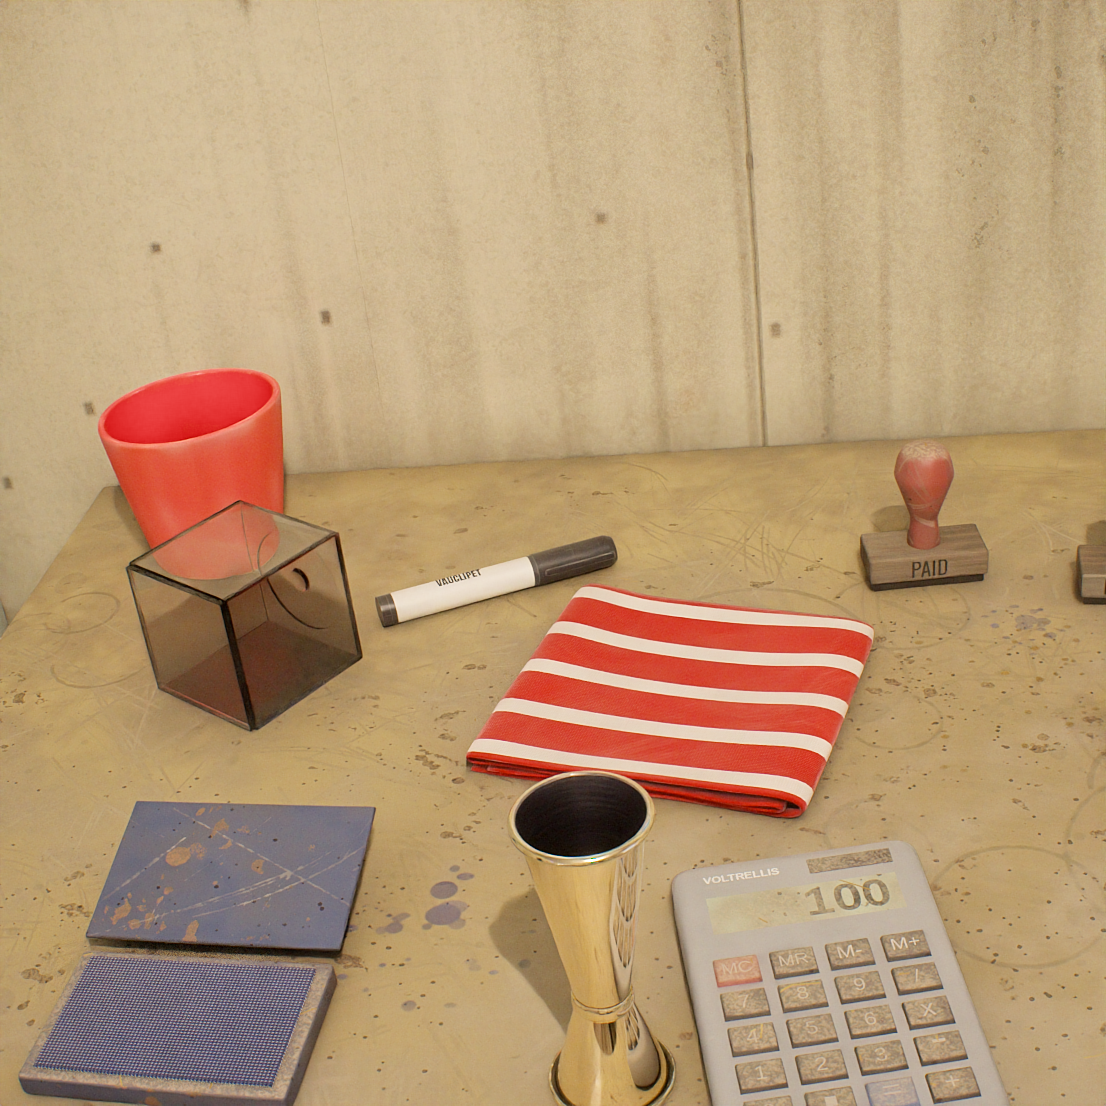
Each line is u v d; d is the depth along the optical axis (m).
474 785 0.744
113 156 0.962
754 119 0.919
